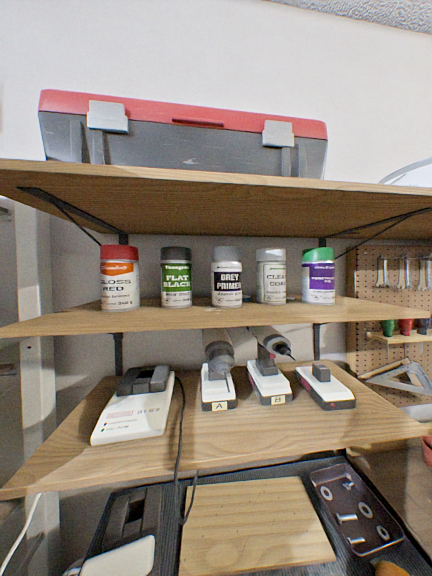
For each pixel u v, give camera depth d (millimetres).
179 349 469
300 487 409
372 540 331
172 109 213
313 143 237
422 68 549
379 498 413
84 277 435
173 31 451
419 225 374
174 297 319
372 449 498
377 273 490
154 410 306
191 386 404
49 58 416
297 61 496
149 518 333
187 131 215
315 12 500
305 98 501
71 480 223
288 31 491
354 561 309
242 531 340
